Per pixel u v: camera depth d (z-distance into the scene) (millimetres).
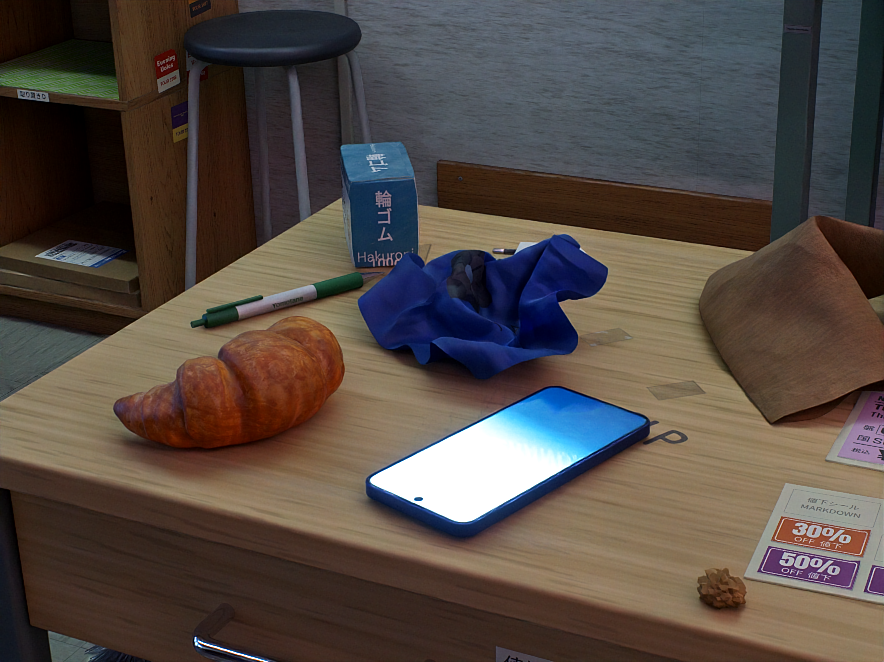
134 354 969
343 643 809
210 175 3015
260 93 2971
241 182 3114
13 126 3092
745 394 895
